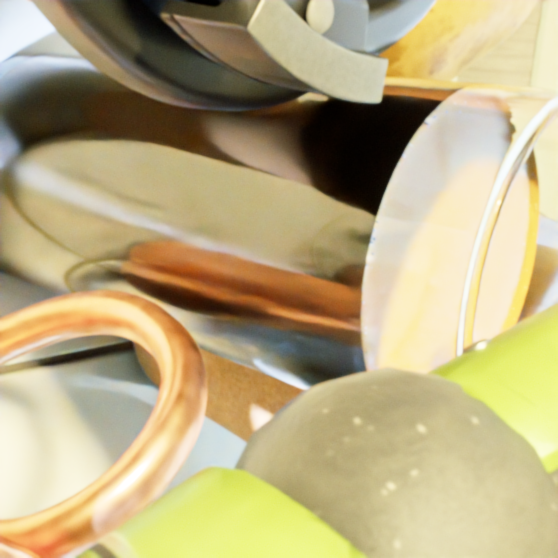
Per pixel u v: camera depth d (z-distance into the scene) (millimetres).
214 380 244
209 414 258
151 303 166
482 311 172
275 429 55
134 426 279
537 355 57
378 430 51
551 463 53
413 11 136
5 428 242
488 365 57
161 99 131
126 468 137
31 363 246
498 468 50
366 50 130
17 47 221
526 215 178
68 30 115
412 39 237
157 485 139
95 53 118
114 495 135
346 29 119
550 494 51
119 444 276
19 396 244
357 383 56
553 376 56
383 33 132
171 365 151
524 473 51
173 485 298
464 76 404
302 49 109
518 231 176
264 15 103
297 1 111
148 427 142
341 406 53
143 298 168
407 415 51
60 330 173
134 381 275
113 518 135
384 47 133
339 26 118
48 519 134
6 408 241
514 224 174
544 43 380
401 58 241
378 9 131
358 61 117
